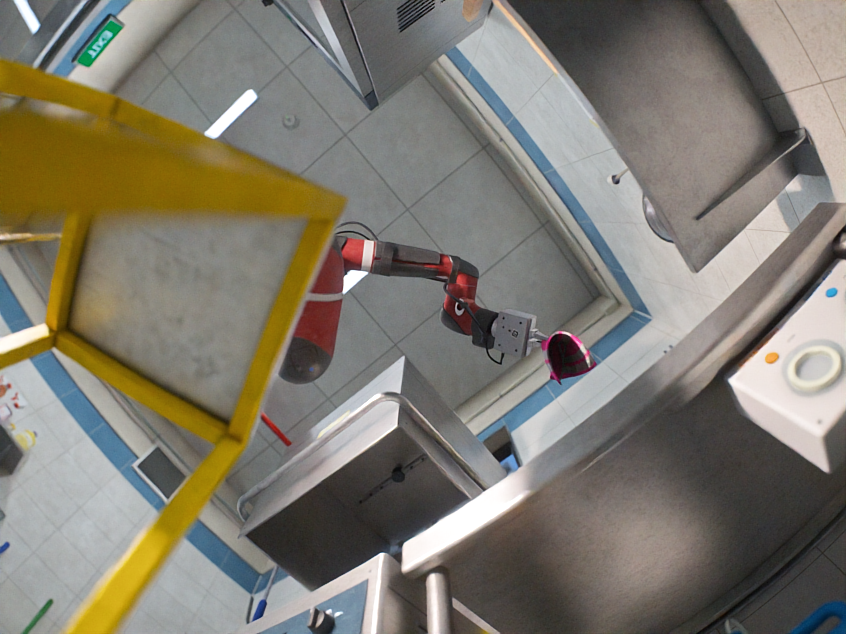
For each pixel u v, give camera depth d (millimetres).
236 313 428
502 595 662
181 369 443
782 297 511
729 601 663
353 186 2471
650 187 589
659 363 576
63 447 1887
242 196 166
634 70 549
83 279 419
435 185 2471
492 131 2131
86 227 401
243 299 425
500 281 2598
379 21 775
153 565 247
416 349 2692
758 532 650
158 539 270
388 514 1765
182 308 427
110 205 88
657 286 1625
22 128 52
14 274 2184
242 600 2253
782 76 480
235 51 2268
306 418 2801
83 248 411
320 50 1157
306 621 584
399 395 1150
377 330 2665
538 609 673
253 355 439
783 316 550
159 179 104
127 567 233
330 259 708
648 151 577
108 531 1817
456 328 1192
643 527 633
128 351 438
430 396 1519
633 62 546
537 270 2582
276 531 1296
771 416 435
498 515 569
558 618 681
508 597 664
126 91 2299
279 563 1199
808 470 621
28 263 2332
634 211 1369
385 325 2658
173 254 414
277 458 2874
